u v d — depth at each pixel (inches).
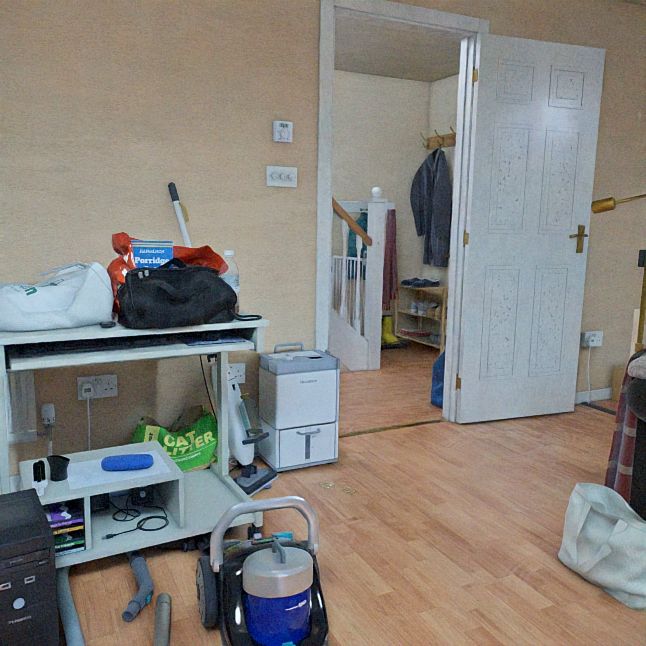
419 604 70.20
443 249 211.60
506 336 132.89
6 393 91.83
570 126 130.19
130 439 103.98
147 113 97.45
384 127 211.56
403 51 178.19
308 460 107.16
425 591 72.67
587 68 129.37
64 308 70.96
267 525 87.66
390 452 116.18
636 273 152.88
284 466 105.25
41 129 91.38
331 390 107.06
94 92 93.73
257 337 77.44
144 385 103.64
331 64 109.04
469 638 64.69
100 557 72.77
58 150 92.76
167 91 98.27
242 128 104.40
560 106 128.44
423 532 86.41
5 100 88.89
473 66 122.82
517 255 130.71
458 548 82.35
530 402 137.98
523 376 136.20
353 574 75.87
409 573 76.30
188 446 98.16
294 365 103.18
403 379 170.64
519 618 68.12
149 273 71.86
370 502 95.33
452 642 64.03
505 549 82.35
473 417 133.31
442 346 200.00
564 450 118.87
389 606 69.73
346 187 208.64
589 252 144.75
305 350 112.58
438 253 210.56
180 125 99.90
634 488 81.96
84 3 91.44
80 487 73.09
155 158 98.97
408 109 214.62
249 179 106.25
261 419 109.64
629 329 154.87
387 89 209.89
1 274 91.91
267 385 105.89
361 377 172.11
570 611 69.57
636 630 66.66
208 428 101.64
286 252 111.28
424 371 180.28
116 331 68.62
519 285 131.94
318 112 109.72
